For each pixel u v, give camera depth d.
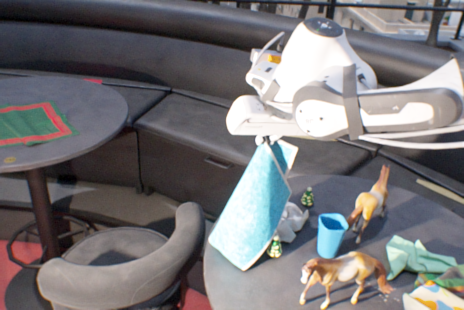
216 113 2.267
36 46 2.590
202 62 2.439
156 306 1.264
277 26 2.215
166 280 1.130
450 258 1.127
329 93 0.676
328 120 0.685
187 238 1.205
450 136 1.839
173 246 1.173
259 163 0.986
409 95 0.614
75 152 1.471
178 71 2.487
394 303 0.988
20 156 1.424
